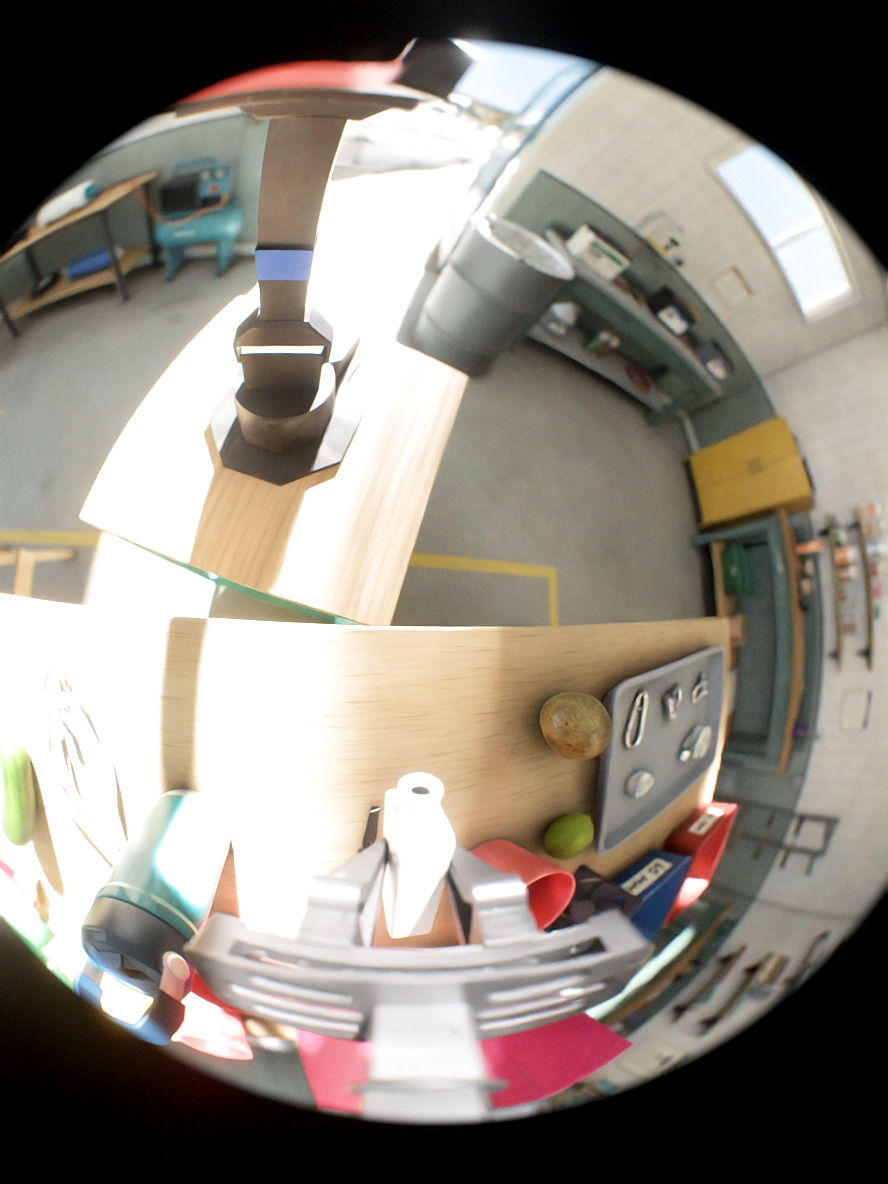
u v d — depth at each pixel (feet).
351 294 4.182
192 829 0.468
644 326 4.011
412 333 4.467
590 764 1.154
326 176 0.235
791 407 4.469
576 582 4.987
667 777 1.373
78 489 2.369
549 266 2.672
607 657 1.248
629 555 5.677
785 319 2.795
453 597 4.126
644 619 5.647
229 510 1.121
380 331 4.280
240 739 0.719
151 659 0.652
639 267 3.605
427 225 5.405
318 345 0.816
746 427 6.108
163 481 1.013
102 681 0.572
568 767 1.107
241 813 0.674
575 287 3.571
